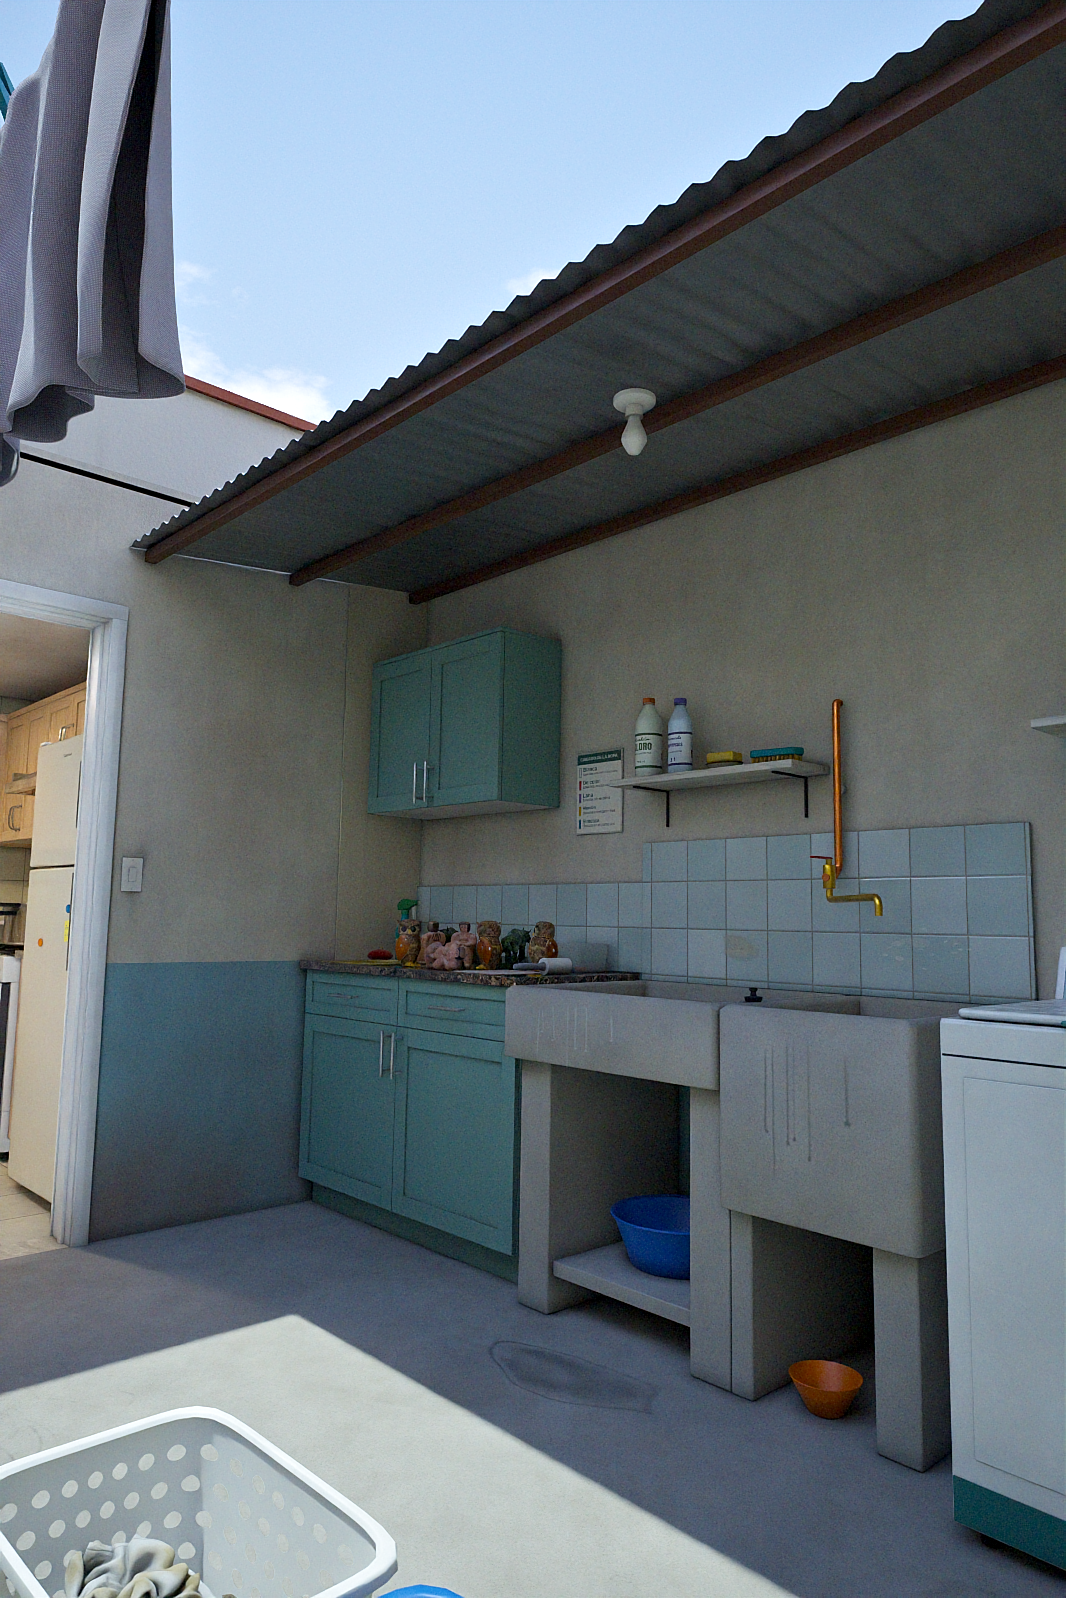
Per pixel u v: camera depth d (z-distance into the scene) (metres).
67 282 0.736
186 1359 2.504
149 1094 3.542
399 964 3.772
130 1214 3.469
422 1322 2.759
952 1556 1.774
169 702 3.693
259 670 3.945
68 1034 3.498
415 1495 1.932
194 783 3.734
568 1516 1.873
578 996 2.775
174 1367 2.459
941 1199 2.108
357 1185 3.591
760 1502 1.929
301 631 4.082
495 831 4.039
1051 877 2.507
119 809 3.544
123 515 3.629
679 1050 2.509
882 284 2.165
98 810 3.496
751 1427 2.216
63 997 3.759
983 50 1.498
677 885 3.333
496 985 3.125
